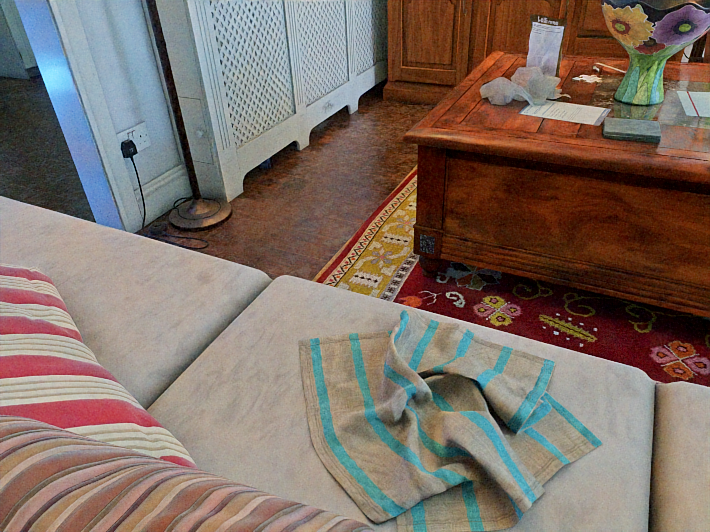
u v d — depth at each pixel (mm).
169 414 617
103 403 527
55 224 988
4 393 480
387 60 3118
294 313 742
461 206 1401
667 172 1098
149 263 866
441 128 1321
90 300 784
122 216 1846
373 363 654
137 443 501
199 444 577
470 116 1382
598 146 1187
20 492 201
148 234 1889
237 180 2083
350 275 1615
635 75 1382
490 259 1435
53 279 832
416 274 1605
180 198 2026
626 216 1225
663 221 1194
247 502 207
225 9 1947
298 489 528
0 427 229
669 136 1216
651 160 1117
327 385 624
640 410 593
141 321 744
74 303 780
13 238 950
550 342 1339
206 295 796
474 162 1312
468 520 488
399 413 565
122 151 1782
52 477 210
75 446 236
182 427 599
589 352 1305
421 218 1462
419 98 2935
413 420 555
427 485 495
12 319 591
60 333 611
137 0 1722
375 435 567
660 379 1224
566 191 1255
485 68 1750
